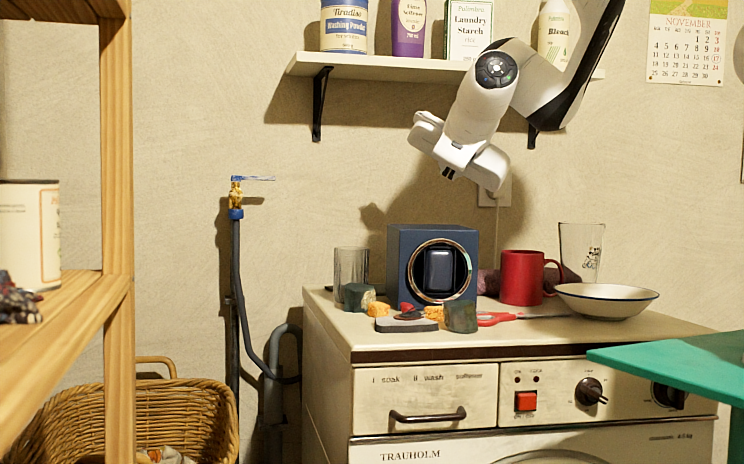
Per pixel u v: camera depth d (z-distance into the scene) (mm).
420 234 1185
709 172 1776
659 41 1707
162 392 1446
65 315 568
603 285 1260
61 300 635
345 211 1581
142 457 946
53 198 682
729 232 1805
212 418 1435
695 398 1081
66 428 1345
